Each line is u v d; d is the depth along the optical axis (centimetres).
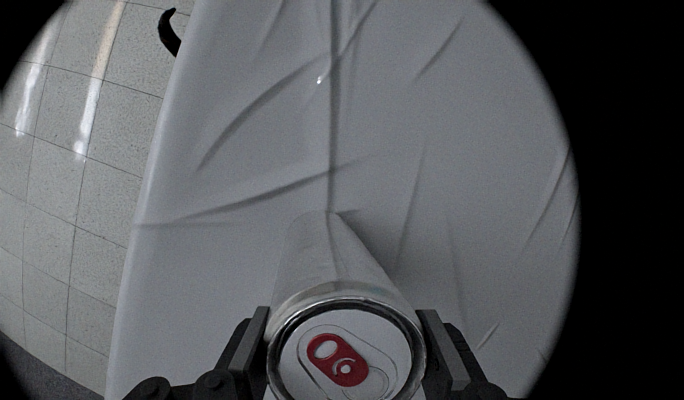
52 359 127.1
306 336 8.3
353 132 20.4
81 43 90.3
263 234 22.8
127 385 26.8
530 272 21.3
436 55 18.5
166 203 21.7
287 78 19.7
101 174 101.1
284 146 21.0
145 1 85.3
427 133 19.8
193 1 84.3
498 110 18.9
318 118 20.3
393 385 8.4
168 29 56.8
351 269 9.2
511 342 23.0
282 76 19.6
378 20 18.4
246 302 24.4
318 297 8.1
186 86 19.1
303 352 8.4
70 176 102.6
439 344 7.8
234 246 23.1
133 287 23.6
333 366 8.5
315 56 19.2
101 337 119.0
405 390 8.5
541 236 20.5
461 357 7.6
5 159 104.1
